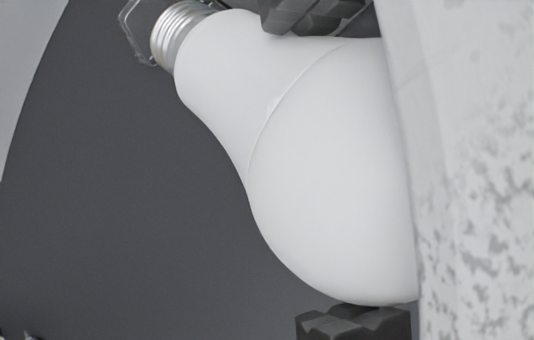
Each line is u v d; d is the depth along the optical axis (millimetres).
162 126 287
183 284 263
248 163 81
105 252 306
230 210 250
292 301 223
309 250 69
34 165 384
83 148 335
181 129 278
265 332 229
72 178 340
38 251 366
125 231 296
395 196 59
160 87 293
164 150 283
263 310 231
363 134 61
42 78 398
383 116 61
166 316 268
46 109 382
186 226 266
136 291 285
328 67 70
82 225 326
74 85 357
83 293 319
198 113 105
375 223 60
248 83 84
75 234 330
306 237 68
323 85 68
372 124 61
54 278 346
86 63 351
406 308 191
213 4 278
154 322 273
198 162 267
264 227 78
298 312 220
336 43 79
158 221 279
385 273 64
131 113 306
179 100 282
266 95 79
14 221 404
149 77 301
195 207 264
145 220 286
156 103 293
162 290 272
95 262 312
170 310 266
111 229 305
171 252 271
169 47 112
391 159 59
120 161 307
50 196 359
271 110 75
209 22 101
